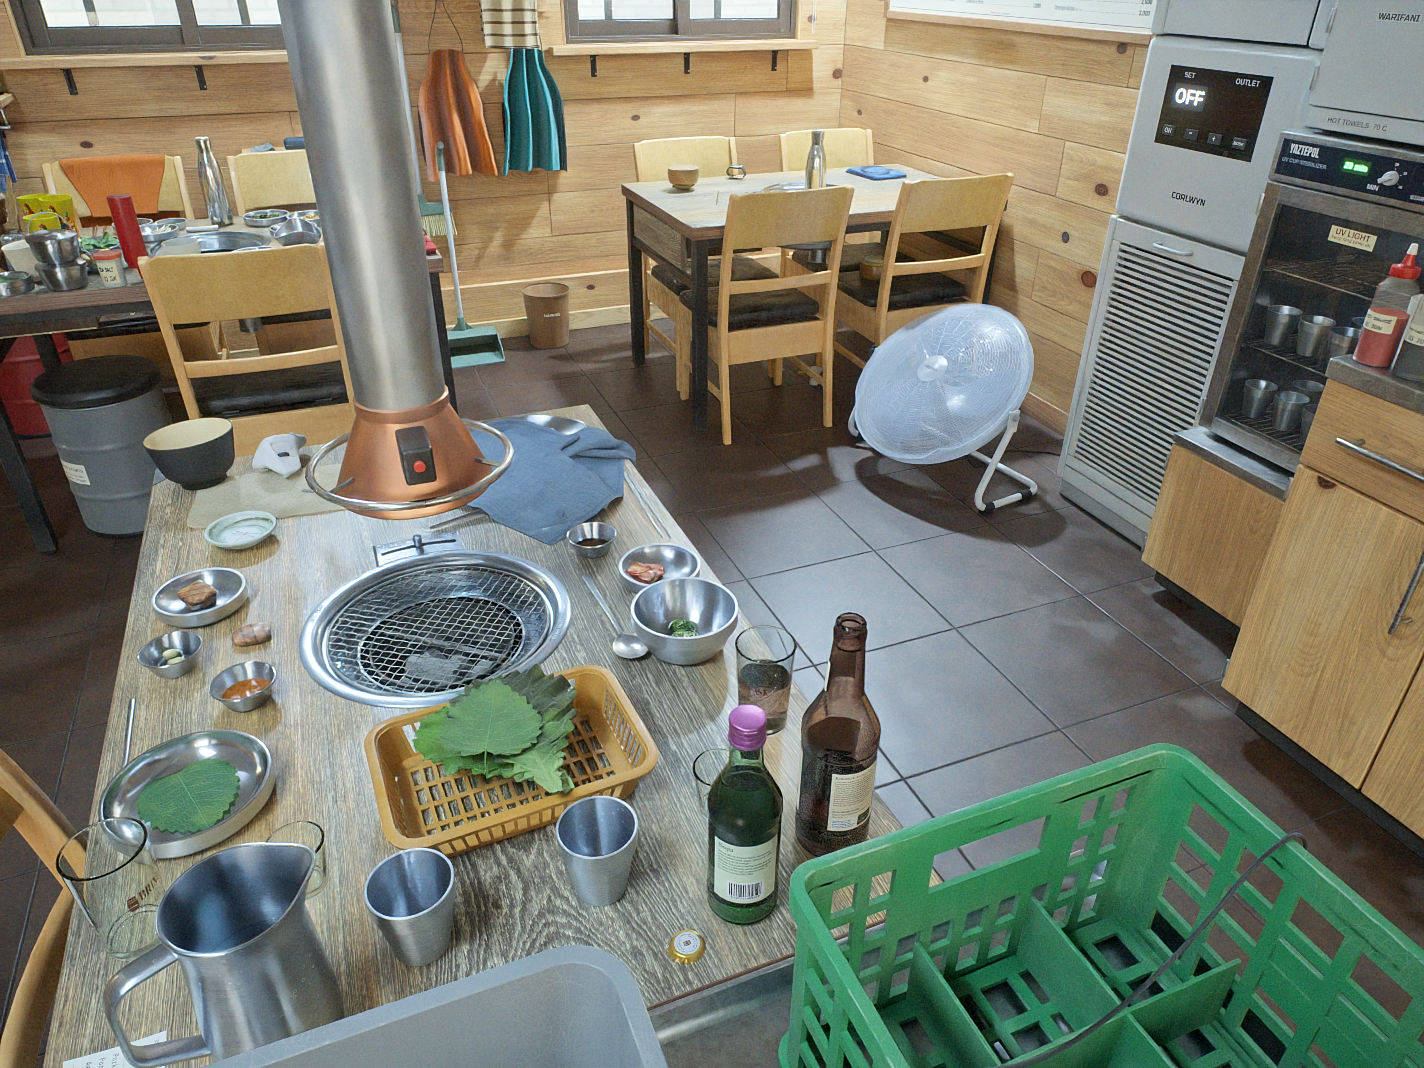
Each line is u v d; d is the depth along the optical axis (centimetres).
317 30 85.6
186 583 128.5
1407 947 48.7
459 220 400.8
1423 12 177.7
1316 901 53.2
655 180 377.9
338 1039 48.3
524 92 378.3
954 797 195.1
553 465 155.9
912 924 59.0
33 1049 94.8
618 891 86.6
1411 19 179.8
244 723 107.3
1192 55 231.0
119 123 341.6
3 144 317.3
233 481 155.7
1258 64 215.9
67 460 267.9
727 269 307.1
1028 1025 61.7
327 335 336.4
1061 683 226.2
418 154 383.1
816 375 349.1
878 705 219.0
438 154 372.8
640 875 90.0
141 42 338.4
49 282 240.7
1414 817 175.1
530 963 52.0
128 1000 78.9
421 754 102.5
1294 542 187.3
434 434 106.8
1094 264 314.8
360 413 105.4
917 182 311.3
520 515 147.3
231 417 261.8
